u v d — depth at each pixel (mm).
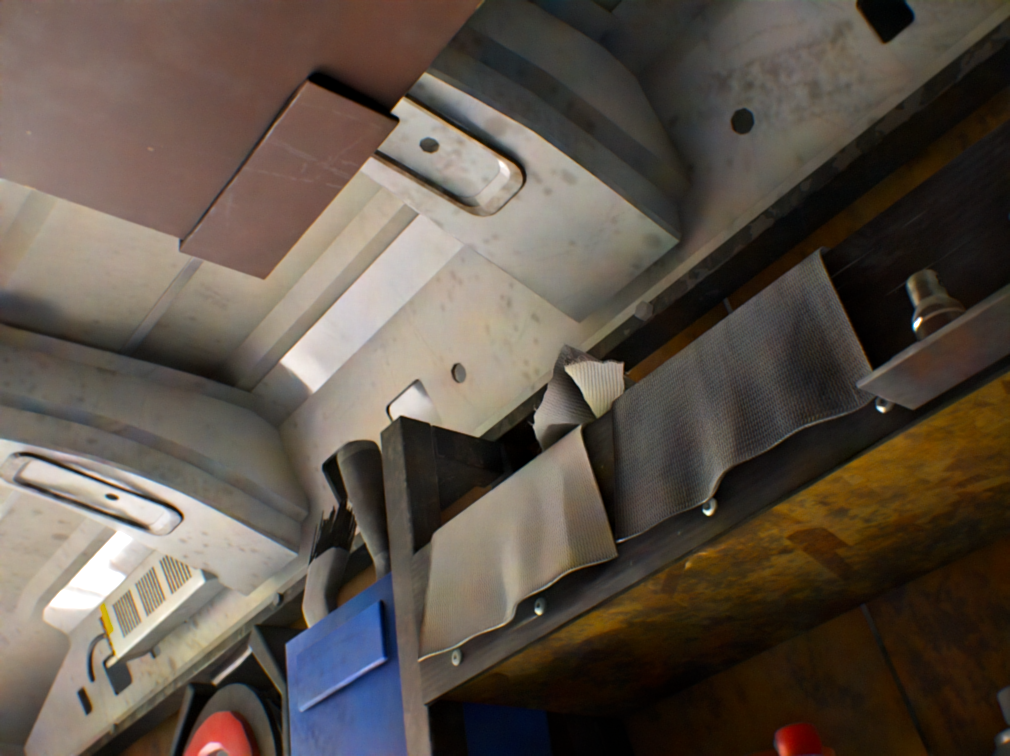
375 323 883
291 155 500
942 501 483
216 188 517
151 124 480
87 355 904
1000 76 535
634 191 669
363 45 461
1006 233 401
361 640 703
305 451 963
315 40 456
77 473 898
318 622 758
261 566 980
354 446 752
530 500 565
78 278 838
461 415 840
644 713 690
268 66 463
